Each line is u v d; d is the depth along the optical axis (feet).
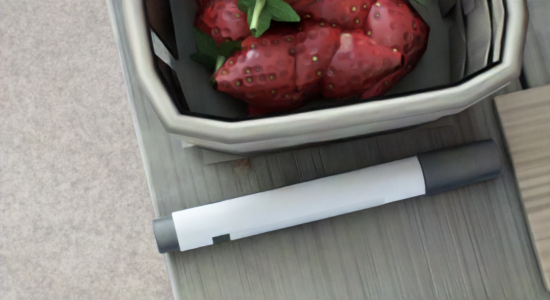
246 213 1.794
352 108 1.617
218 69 1.772
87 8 4.663
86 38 4.640
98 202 4.517
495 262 1.833
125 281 4.461
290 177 1.855
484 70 1.638
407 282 1.826
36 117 4.577
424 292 1.823
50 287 4.453
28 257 4.474
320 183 1.809
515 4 1.645
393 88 1.870
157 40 1.894
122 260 4.476
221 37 1.785
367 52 1.774
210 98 1.863
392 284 1.825
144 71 1.619
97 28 4.648
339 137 1.765
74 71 4.614
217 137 1.611
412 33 1.789
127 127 4.574
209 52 1.796
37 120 4.575
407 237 1.839
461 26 1.831
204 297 1.817
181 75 1.870
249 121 1.615
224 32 1.784
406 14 1.787
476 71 1.634
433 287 1.825
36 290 4.451
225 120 1.619
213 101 1.862
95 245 4.486
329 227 1.840
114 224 4.502
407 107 1.617
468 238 1.840
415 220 1.844
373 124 1.646
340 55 1.774
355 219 1.843
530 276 1.830
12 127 4.569
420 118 1.658
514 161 1.844
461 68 1.831
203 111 1.859
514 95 1.864
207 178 1.853
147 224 4.503
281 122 1.607
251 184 1.852
